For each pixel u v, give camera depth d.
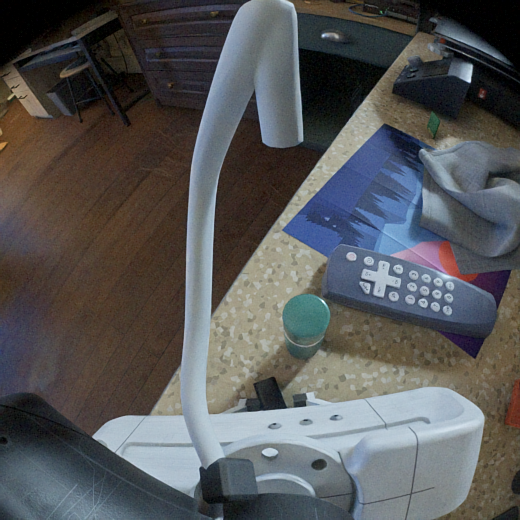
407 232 0.264
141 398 1.001
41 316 1.157
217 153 0.056
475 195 0.233
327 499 0.107
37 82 1.378
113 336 1.086
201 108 1.425
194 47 0.995
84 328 1.111
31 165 1.568
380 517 0.098
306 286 0.258
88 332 1.104
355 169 0.293
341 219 0.275
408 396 0.155
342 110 1.252
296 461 0.107
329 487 0.107
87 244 1.243
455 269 0.247
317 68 1.150
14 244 1.333
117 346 1.072
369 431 0.131
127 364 1.046
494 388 0.209
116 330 1.092
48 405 0.060
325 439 0.131
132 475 0.054
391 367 0.229
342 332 0.243
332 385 0.230
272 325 0.251
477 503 0.177
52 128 1.700
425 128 0.309
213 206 0.076
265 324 0.252
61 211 1.345
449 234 0.249
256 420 0.157
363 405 0.156
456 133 0.304
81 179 1.404
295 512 0.069
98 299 1.144
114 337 1.084
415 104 0.327
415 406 0.141
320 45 0.692
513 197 0.210
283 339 0.246
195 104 1.410
